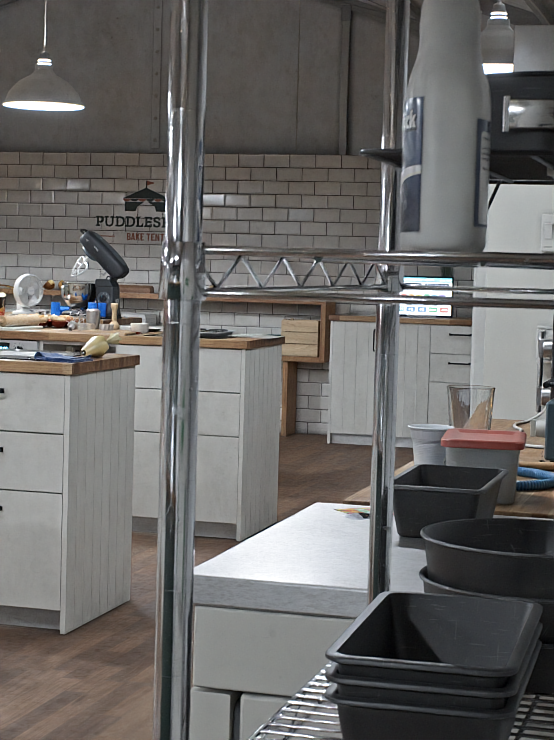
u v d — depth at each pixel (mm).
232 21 12329
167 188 1050
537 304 994
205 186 12275
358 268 11983
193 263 1046
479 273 3889
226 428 7348
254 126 12322
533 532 1599
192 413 1056
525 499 2478
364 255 1022
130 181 12438
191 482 1060
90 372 5556
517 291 1647
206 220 12289
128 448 5940
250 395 7413
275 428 7845
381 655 1281
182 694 1066
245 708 1800
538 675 1413
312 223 12062
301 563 1893
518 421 3759
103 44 12622
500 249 3823
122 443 5879
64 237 12614
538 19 8713
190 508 1060
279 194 12124
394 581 1801
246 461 7398
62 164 12587
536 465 2832
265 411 7663
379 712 1122
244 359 7308
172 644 1062
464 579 1437
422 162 1044
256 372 7489
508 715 1099
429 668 1103
